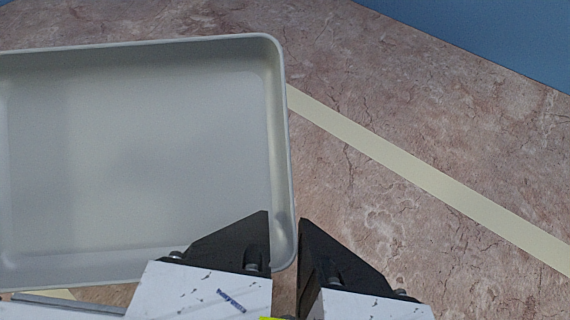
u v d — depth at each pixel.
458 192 0.361
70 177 0.186
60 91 0.187
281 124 0.174
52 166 0.186
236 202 0.185
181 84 0.187
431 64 0.476
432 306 0.297
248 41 0.170
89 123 0.187
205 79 0.187
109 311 0.109
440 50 0.493
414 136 0.403
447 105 0.432
